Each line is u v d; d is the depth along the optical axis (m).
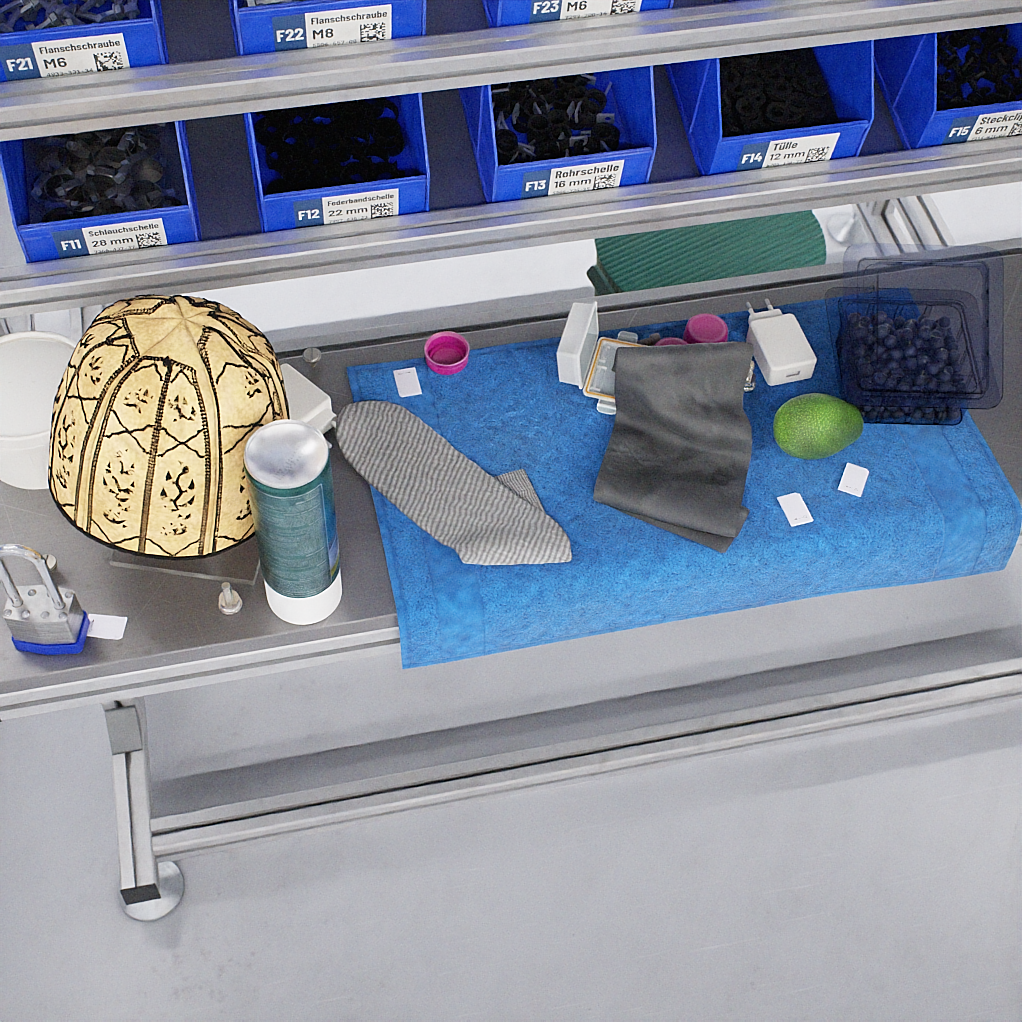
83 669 1.160
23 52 1.080
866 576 1.283
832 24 1.182
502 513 1.240
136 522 1.087
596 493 1.243
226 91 1.108
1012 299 1.421
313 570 1.125
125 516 1.086
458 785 1.774
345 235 1.274
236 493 1.100
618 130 1.347
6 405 1.214
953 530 1.265
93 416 1.058
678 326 1.382
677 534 1.239
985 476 1.290
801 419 1.249
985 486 1.283
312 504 1.060
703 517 1.225
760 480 1.280
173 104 1.117
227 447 1.074
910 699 1.861
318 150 1.311
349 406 1.302
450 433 1.300
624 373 1.260
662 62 1.175
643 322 1.389
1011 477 1.296
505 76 1.153
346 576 1.215
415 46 1.135
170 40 1.152
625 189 1.313
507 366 1.347
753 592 1.264
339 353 1.355
